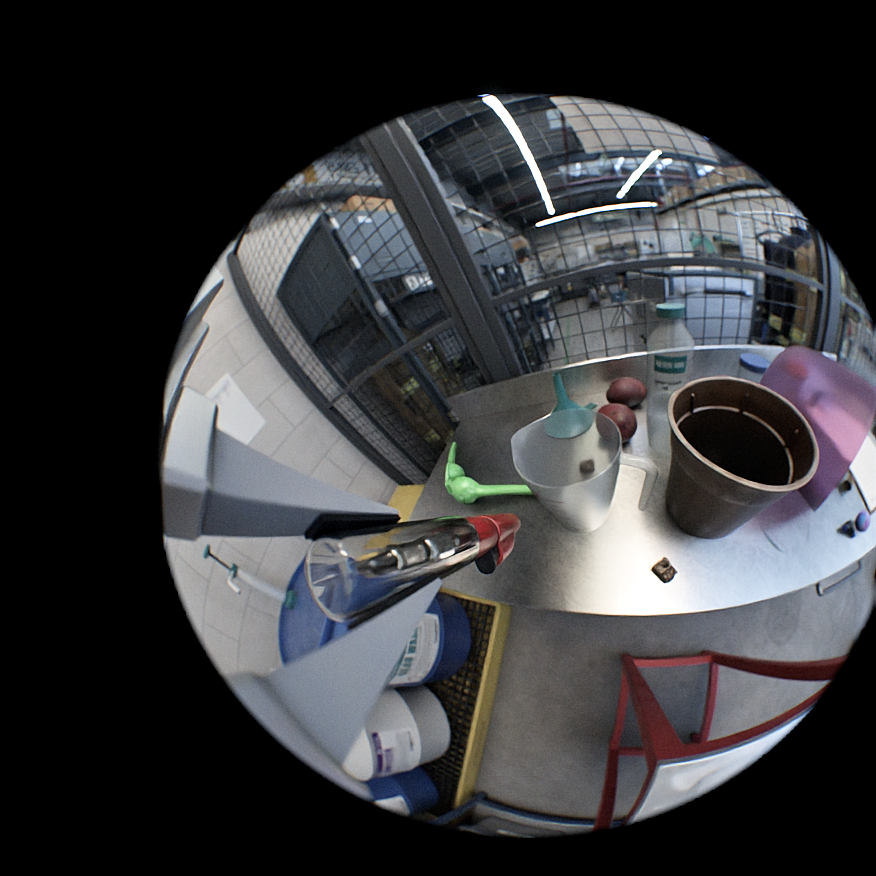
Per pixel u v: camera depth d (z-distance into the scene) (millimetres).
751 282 534
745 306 653
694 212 1664
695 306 783
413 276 670
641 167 1152
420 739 362
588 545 276
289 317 511
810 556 122
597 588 234
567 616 903
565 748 447
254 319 326
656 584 211
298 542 609
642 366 424
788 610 432
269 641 308
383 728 303
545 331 3375
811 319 352
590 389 501
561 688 673
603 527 285
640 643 704
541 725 560
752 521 198
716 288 661
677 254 793
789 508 176
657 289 863
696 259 229
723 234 1447
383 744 240
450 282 351
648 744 102
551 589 253
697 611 170
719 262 212
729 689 371
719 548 202
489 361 501
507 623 943
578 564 263
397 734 318
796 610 401
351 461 925
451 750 425
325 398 730
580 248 5743
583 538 285
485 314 414
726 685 393
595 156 1215
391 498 1072
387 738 274
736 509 142
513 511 358
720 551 199
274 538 505
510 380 521
